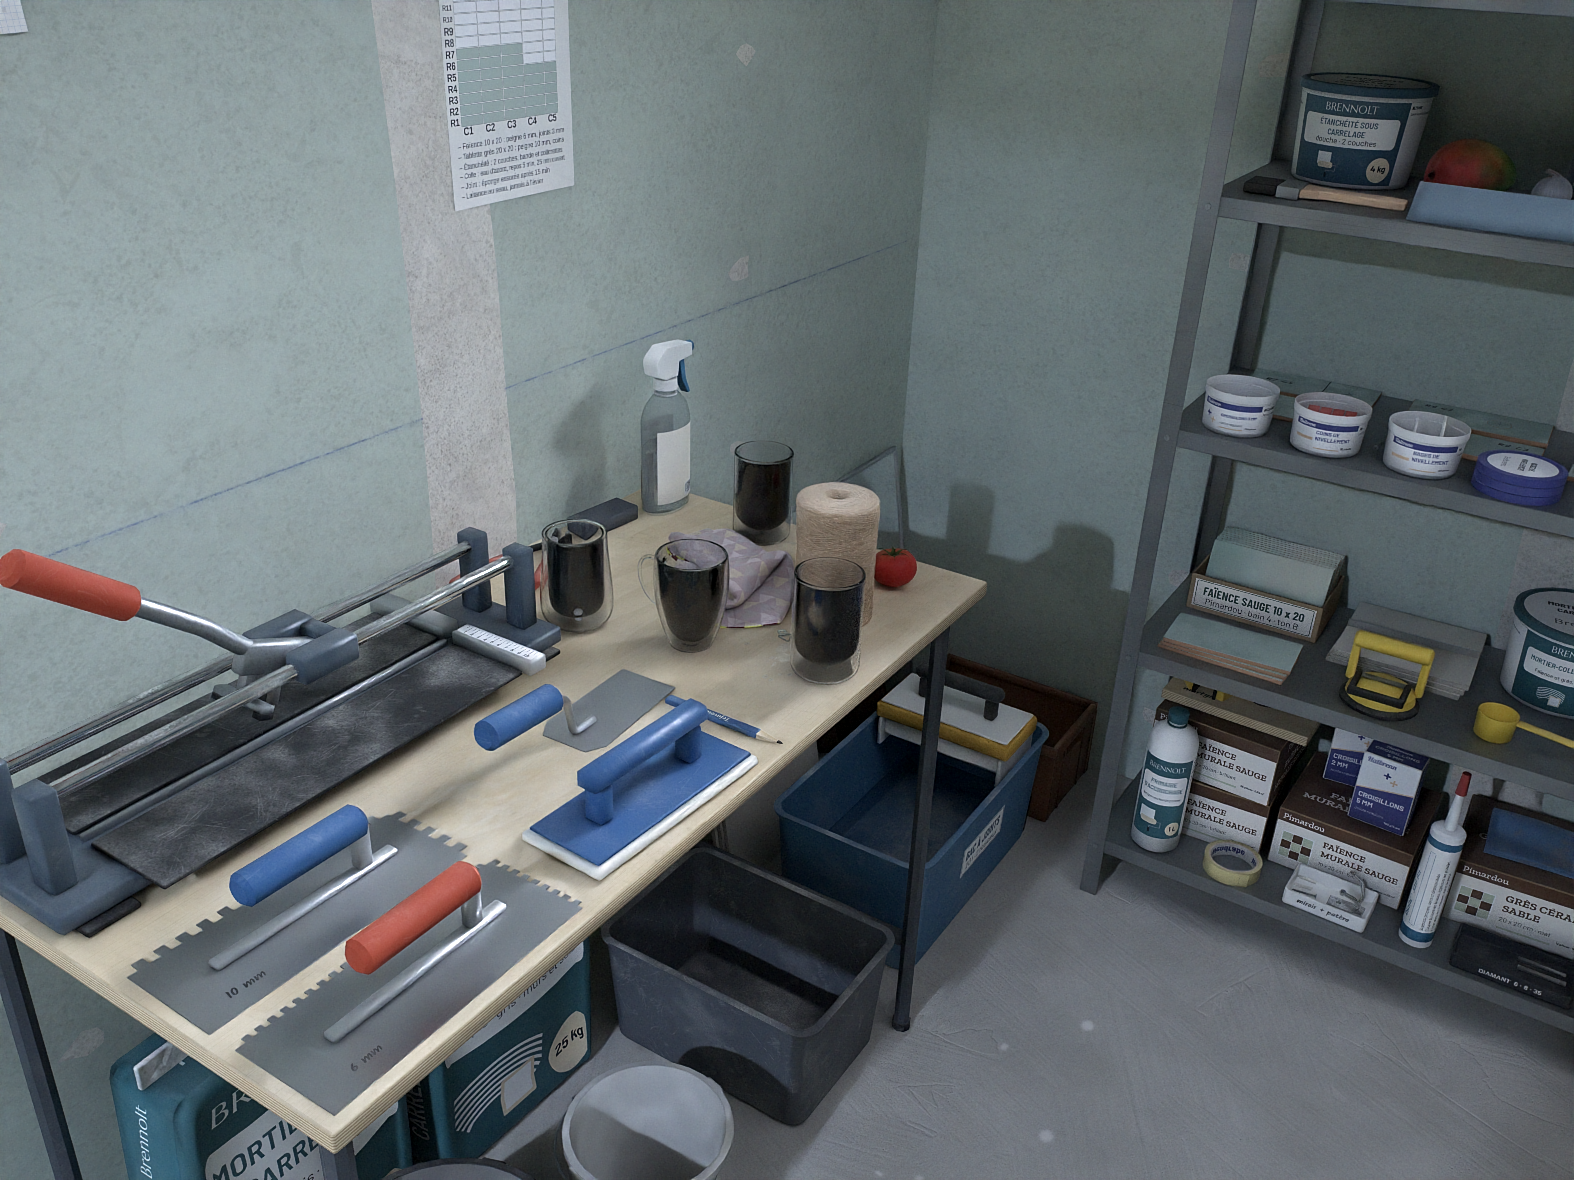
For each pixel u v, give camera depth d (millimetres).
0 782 1147
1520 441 2034
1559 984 2100
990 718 2415
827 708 1500
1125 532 2574
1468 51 1995
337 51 1386
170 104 1252
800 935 2138
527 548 1541
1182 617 2272
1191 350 1982
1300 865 2304
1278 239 2233
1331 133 1943
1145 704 2688
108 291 1251
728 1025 1934
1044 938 2336
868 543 1612
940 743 2442
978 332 2587
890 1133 1958
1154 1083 2059
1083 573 2655
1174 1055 2110
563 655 1582
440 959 1126
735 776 1365
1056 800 2648
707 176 1968
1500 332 2107
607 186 1791
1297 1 2091
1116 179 2340
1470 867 2182
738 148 2013
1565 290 2039
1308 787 2358
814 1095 1961
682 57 1847
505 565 1527
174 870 1169
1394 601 2347
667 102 1847
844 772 2450
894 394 2678
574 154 1721
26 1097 1421
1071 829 2611
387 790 1338
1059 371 2527
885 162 2394
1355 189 1962
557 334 1788
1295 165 2020
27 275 1185
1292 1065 2101
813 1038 1873
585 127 1724
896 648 1624
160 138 1252
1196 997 2223
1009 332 2553
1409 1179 1921
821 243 2287
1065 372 2521
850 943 2085
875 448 2674
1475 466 1884
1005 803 2406
